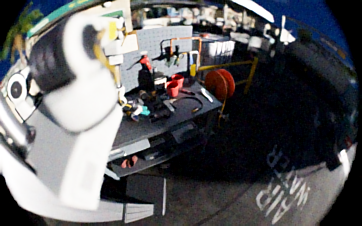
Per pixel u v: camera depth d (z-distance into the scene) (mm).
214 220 796
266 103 2190
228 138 1614
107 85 143
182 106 888
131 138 680
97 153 152
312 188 551
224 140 1594
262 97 2359
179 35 879
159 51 905
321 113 1759
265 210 717
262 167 1186
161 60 969
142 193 889
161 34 811
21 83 101
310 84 3444
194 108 836
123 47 737
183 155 1458
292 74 3993
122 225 723
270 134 1574
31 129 110
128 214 344
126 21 2269
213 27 4472
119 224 725
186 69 1151
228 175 1199
